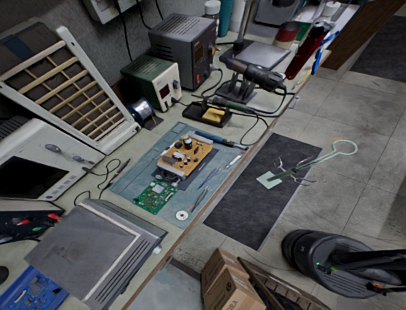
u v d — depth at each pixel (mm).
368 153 1095
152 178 321
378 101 1248
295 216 979
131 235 210
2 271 269
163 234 243
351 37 1170
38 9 204
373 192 998
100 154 325
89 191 320
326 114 1238
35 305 250
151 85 302
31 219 251
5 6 183
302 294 745
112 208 261
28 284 257
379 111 1214
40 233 287
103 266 198
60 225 222
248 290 524
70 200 319
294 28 408
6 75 156
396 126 1156
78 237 214
